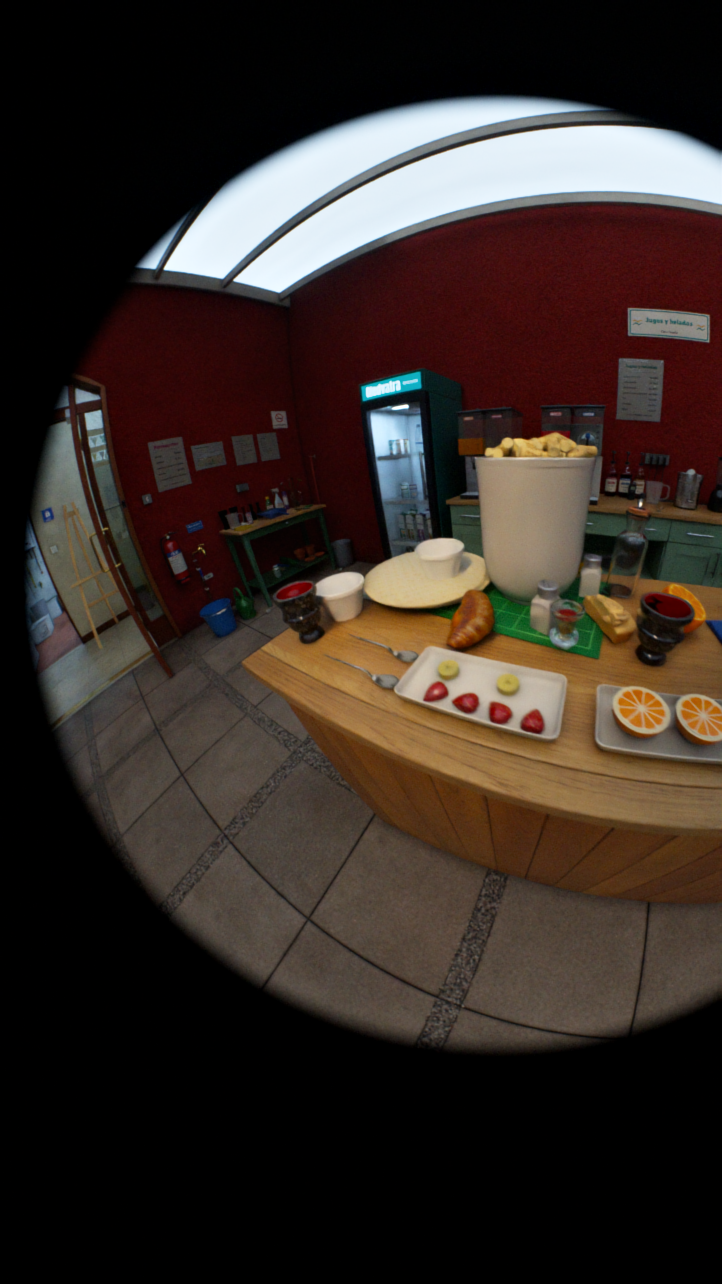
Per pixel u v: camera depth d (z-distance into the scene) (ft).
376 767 1.513
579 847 1.197
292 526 9.560
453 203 3.699
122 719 2.855
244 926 1.134
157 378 3.738
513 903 1.942
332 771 3.265
